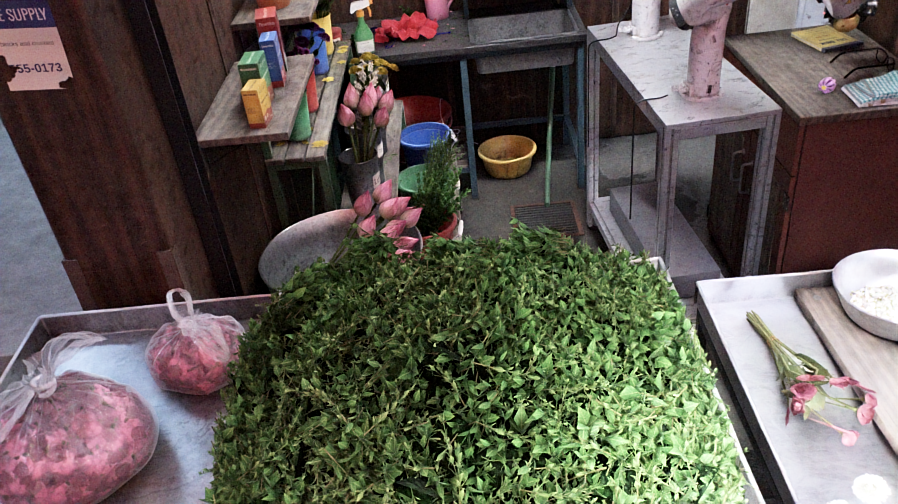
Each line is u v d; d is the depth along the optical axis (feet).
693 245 9.443
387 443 3.339
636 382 3.580
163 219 5.437
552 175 12.869
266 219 8.068
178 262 5.608
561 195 12.320
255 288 7.506
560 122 13.579
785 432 4.529
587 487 3.420
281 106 6.488
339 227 8.197
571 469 3.418
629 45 9.226
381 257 4.912
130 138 5.057
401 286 4.391
